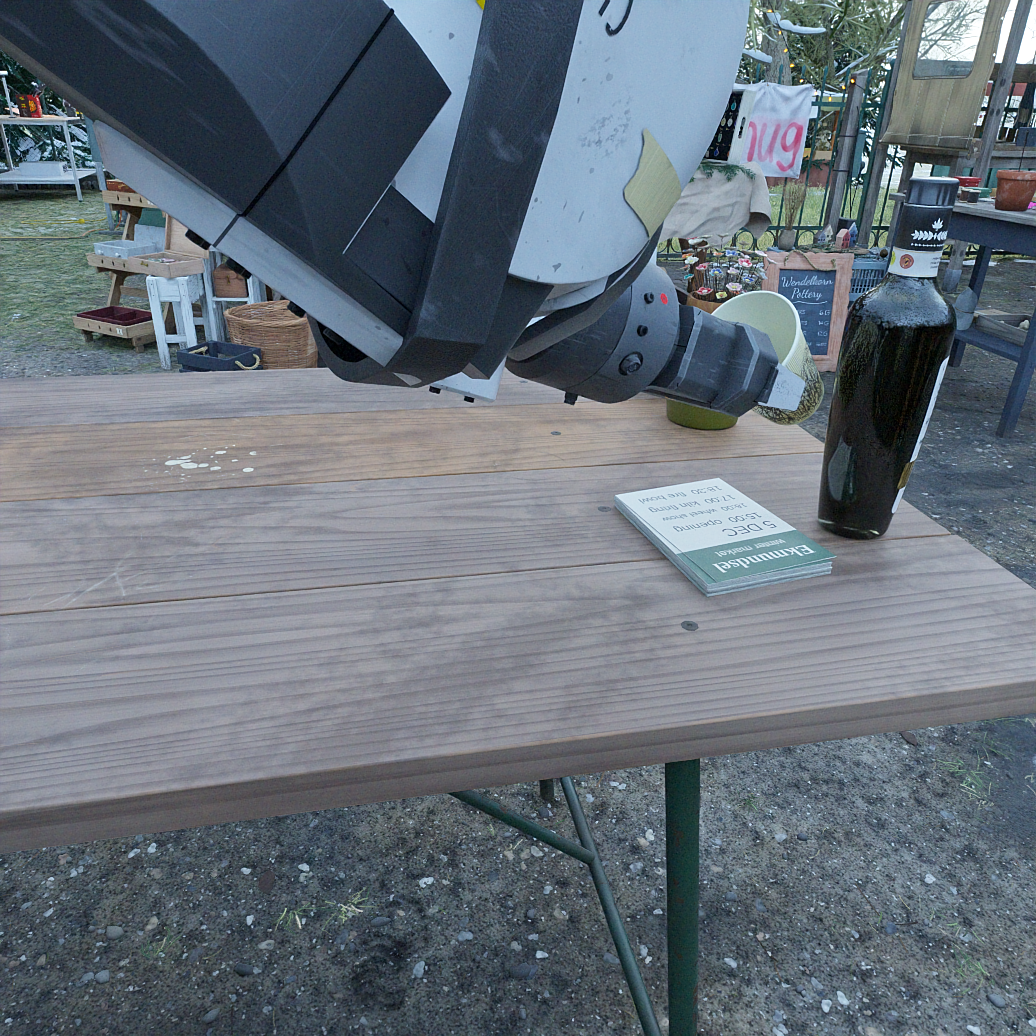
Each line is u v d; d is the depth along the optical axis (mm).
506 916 1181
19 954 1110
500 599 551
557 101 122
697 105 163
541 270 156
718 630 525
